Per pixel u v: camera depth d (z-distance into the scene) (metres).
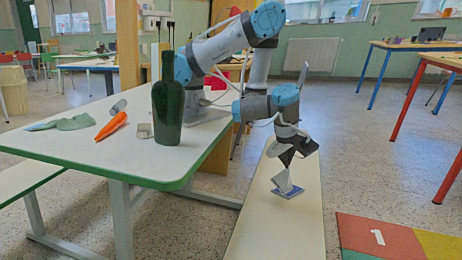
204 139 0.727
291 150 0.811
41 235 1.322
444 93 2.877
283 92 0.661
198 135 0.757
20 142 0.763
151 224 1.459
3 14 8.126
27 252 1.304
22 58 5.917
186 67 0.717
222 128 0.803
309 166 1.147
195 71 0.724
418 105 3.340
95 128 0.852
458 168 1.407
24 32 8.498
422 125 2.687
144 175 0.556
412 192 1.635
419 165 1.939
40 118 3.483
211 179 1.876
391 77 4.670
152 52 1.396
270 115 0.700
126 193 0.929
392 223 1.374
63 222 1.505
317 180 1.040
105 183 1.884
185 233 1.382
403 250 1.208
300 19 5.018
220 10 2.792
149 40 1.897
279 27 0.603
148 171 0.571
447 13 4.054
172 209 1.576
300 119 0.716
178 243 1.319
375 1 4.381
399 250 1.209
